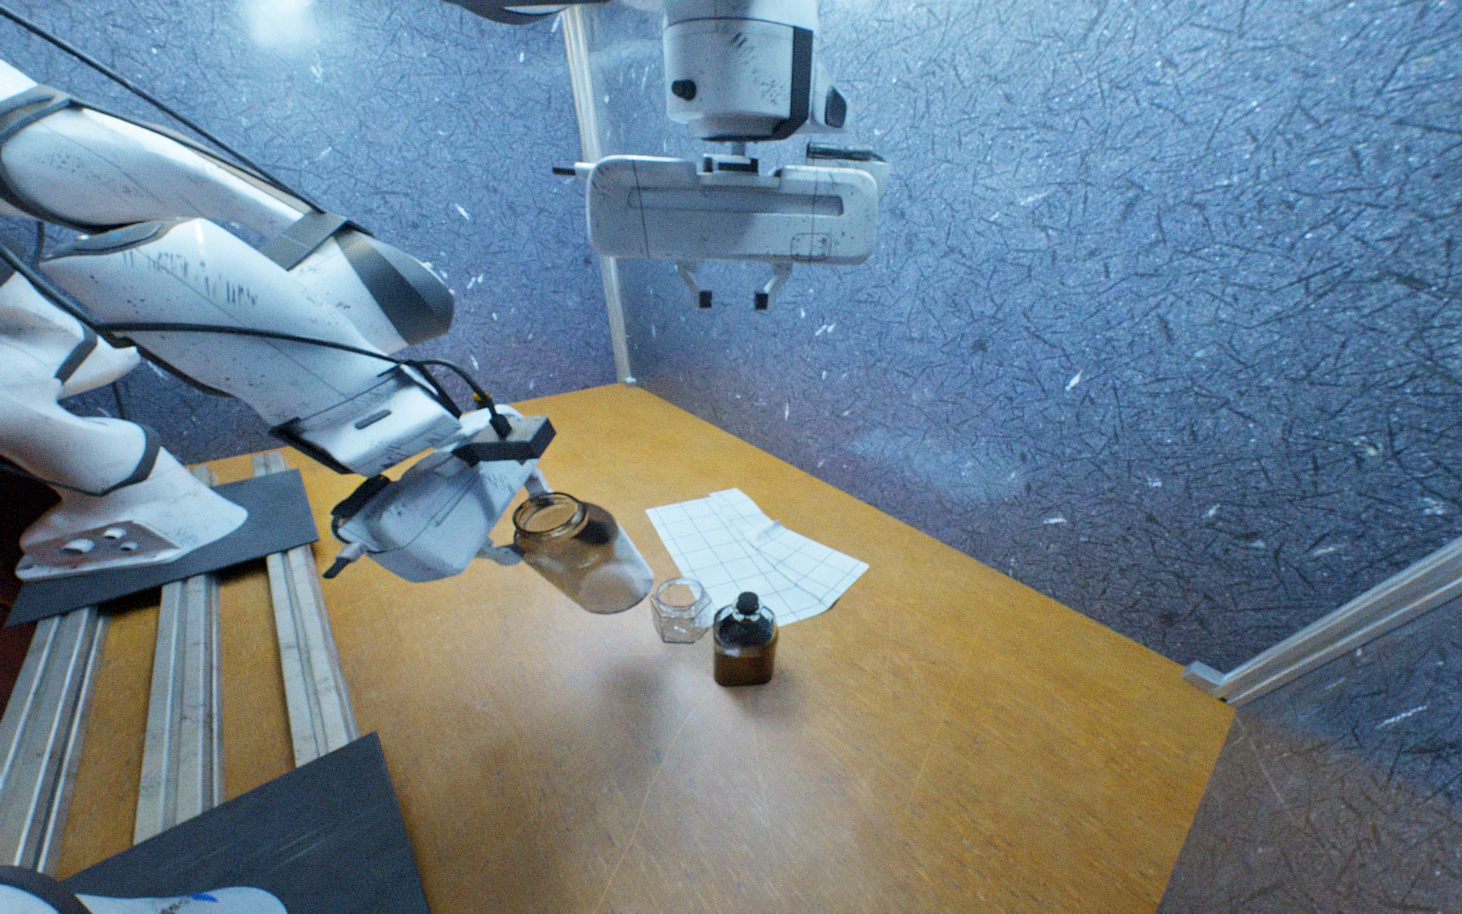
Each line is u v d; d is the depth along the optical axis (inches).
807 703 22.48
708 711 21.93
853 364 32.16
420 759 19.59
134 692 21.57
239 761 19.24
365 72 31.80
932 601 28.57
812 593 28.24
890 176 24.85
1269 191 16.05
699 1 9.61
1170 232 18.22
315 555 29.78
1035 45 18.61
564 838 17.43
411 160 35.64
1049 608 28.47
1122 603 26.10
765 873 16.78
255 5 27.80
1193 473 21.12
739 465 41.87
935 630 26.64
